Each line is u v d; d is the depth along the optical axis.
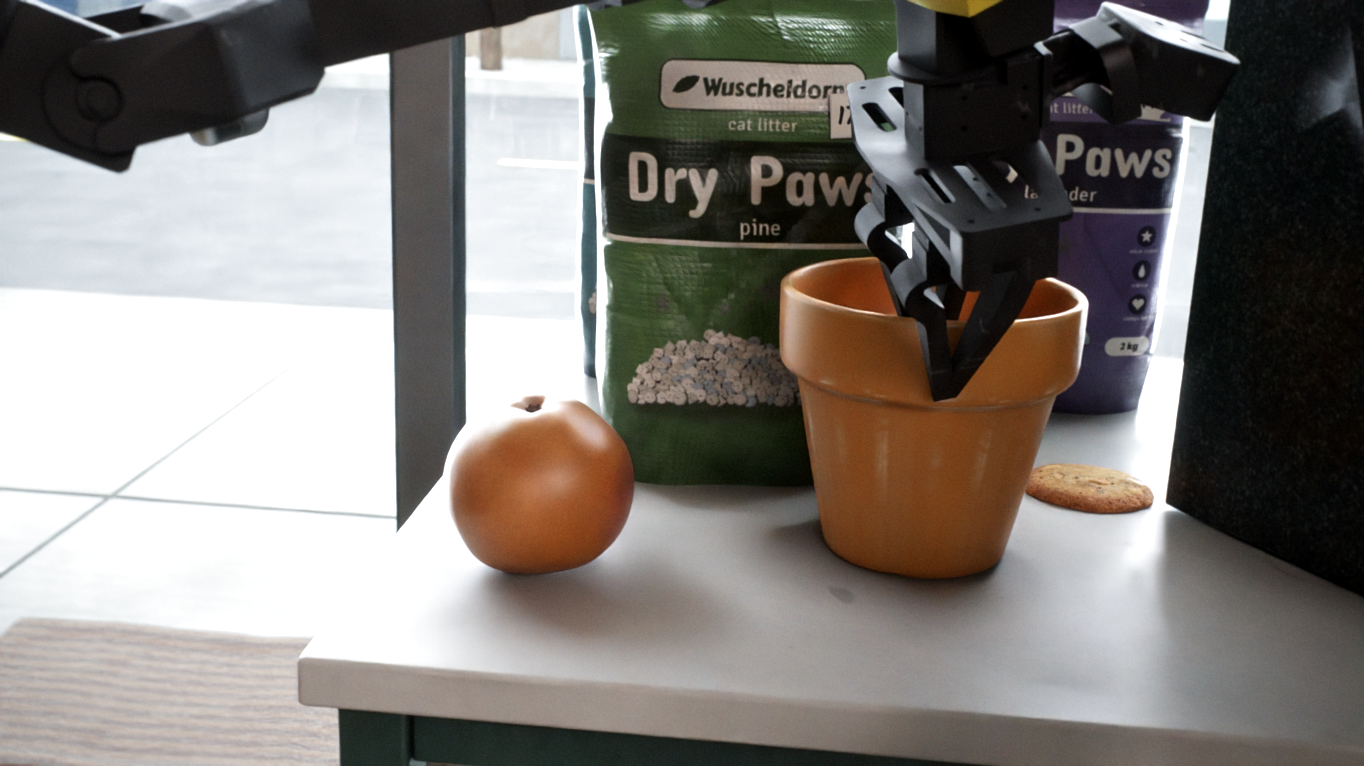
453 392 1.316
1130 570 0.713
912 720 0.573
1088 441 0.908
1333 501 0.701
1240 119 0.730
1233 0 0.728
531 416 0.660
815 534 0.744
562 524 0.649
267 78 0.407
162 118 0.388
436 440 1.328
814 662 0.607
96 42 0.377
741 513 0.768
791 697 0.578
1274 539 0.734
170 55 0.385
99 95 0.378
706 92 0.748
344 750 0.617
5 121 0.377
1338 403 0.693
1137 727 0.565
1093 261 0.930
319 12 0.429
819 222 0.767
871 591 0.678
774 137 0.756
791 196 0.764
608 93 0.764
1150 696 0.589
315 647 0.604
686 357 0.777
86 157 0.388
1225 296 0.749
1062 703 0.581
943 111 0.564
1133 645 0.633
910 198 0.553
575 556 0.663
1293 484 0.721
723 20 0.771
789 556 0.715
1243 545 0.750
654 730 0.586
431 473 1.337
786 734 0.580
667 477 0.804
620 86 0.758
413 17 0.441
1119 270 0.931
